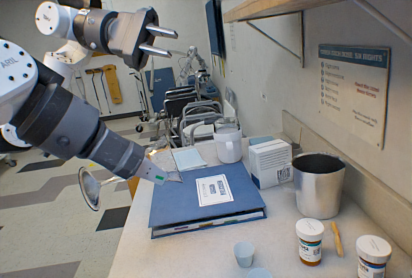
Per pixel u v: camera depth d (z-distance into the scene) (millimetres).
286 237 632
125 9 4974
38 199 2897
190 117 2536
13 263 2028
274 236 641
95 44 566
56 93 358
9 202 2928
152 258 631
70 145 368
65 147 368
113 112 5579
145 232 721
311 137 925
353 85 659
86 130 374
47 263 1977
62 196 2883
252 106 1940
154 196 810
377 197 609
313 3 530
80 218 2453
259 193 813
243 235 658
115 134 400
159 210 740
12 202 2918
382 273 468
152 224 688
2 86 299
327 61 765
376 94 580
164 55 540
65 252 2059
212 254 616
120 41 546
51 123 349
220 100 4442
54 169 3604
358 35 621
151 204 773
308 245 531
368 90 605
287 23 1037
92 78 5266
